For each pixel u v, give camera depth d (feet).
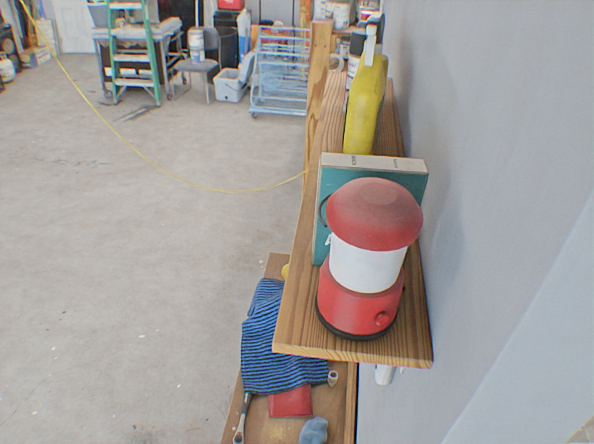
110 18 15.190
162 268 9.752
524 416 1.211
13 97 17.734
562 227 0.806
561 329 0.943
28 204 11.488
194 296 9.129
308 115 6.524
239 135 15.050
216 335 8.350
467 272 1.376
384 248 1.368
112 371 7.562
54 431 6.533
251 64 16.510
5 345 7.792
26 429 6.494
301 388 4.286
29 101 17.336
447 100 1.872
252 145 14.497
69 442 6.413
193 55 16.325
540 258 0.887
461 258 1.459
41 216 11.083
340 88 3.851
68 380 7.331
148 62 16.485
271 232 10.915
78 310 8.642
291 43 19.521
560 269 0.830
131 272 9.604
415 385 1.869
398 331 1.734
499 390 1.131
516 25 1.111
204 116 16.225
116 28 15.673
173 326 8.470
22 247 10.076
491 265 1.173
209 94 17.985
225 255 10.183
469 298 1.324
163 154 13.857
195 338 8.268
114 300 8.921
